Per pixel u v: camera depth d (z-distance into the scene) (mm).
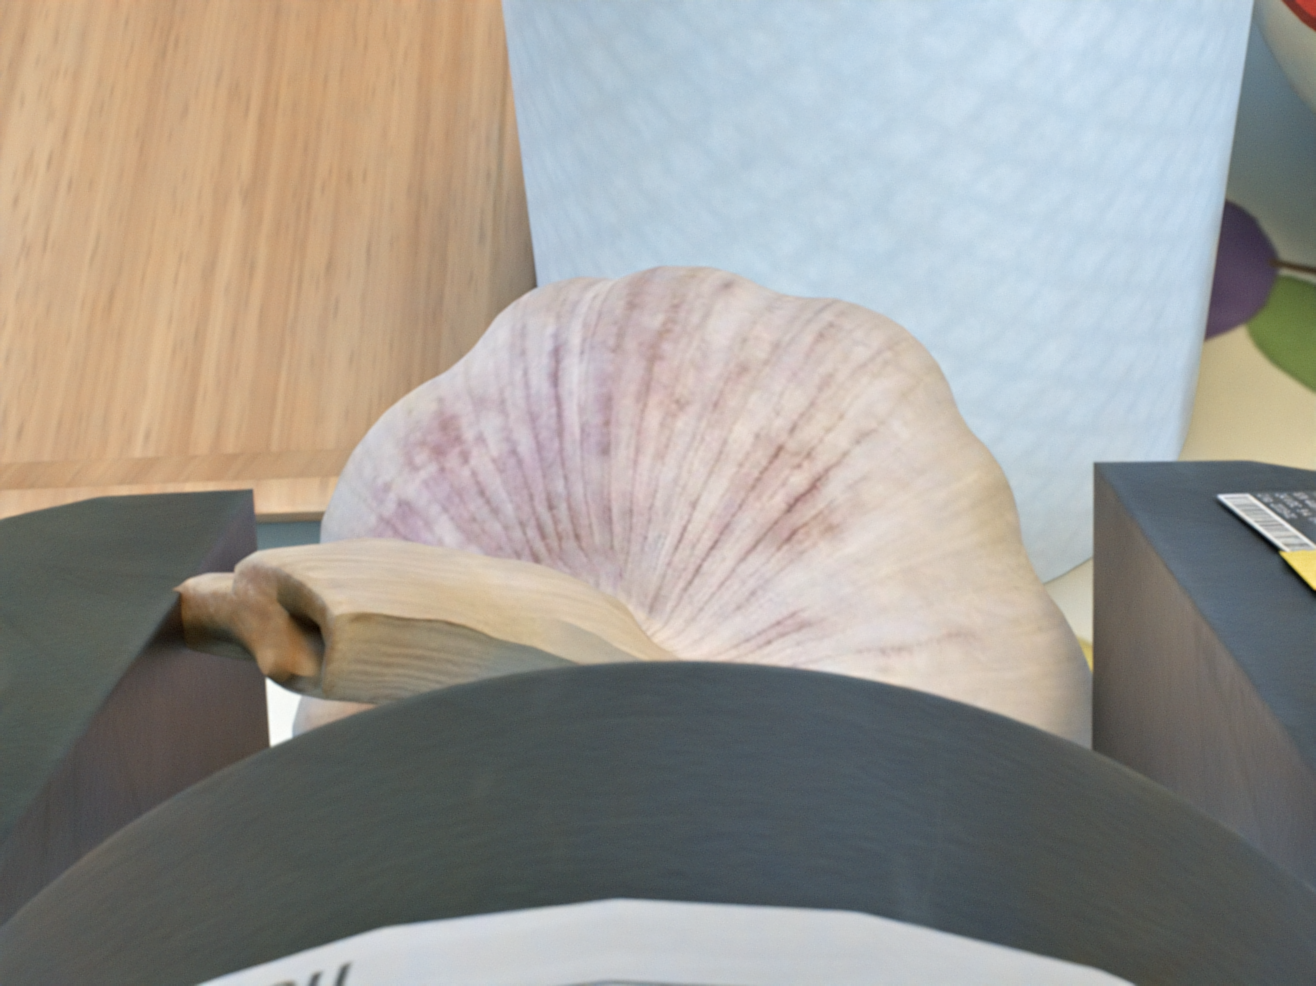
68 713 123
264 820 66
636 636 159
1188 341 449
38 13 568
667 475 169
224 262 515
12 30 565
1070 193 389
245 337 501
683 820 60
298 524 479
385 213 521
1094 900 60
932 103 369
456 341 495
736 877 57
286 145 536
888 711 70
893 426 174
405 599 144
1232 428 480
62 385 496
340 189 527
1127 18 370
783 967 52
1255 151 527
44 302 511
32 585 147
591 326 176
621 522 169
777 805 61
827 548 167
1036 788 67
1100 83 376
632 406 171
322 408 488
